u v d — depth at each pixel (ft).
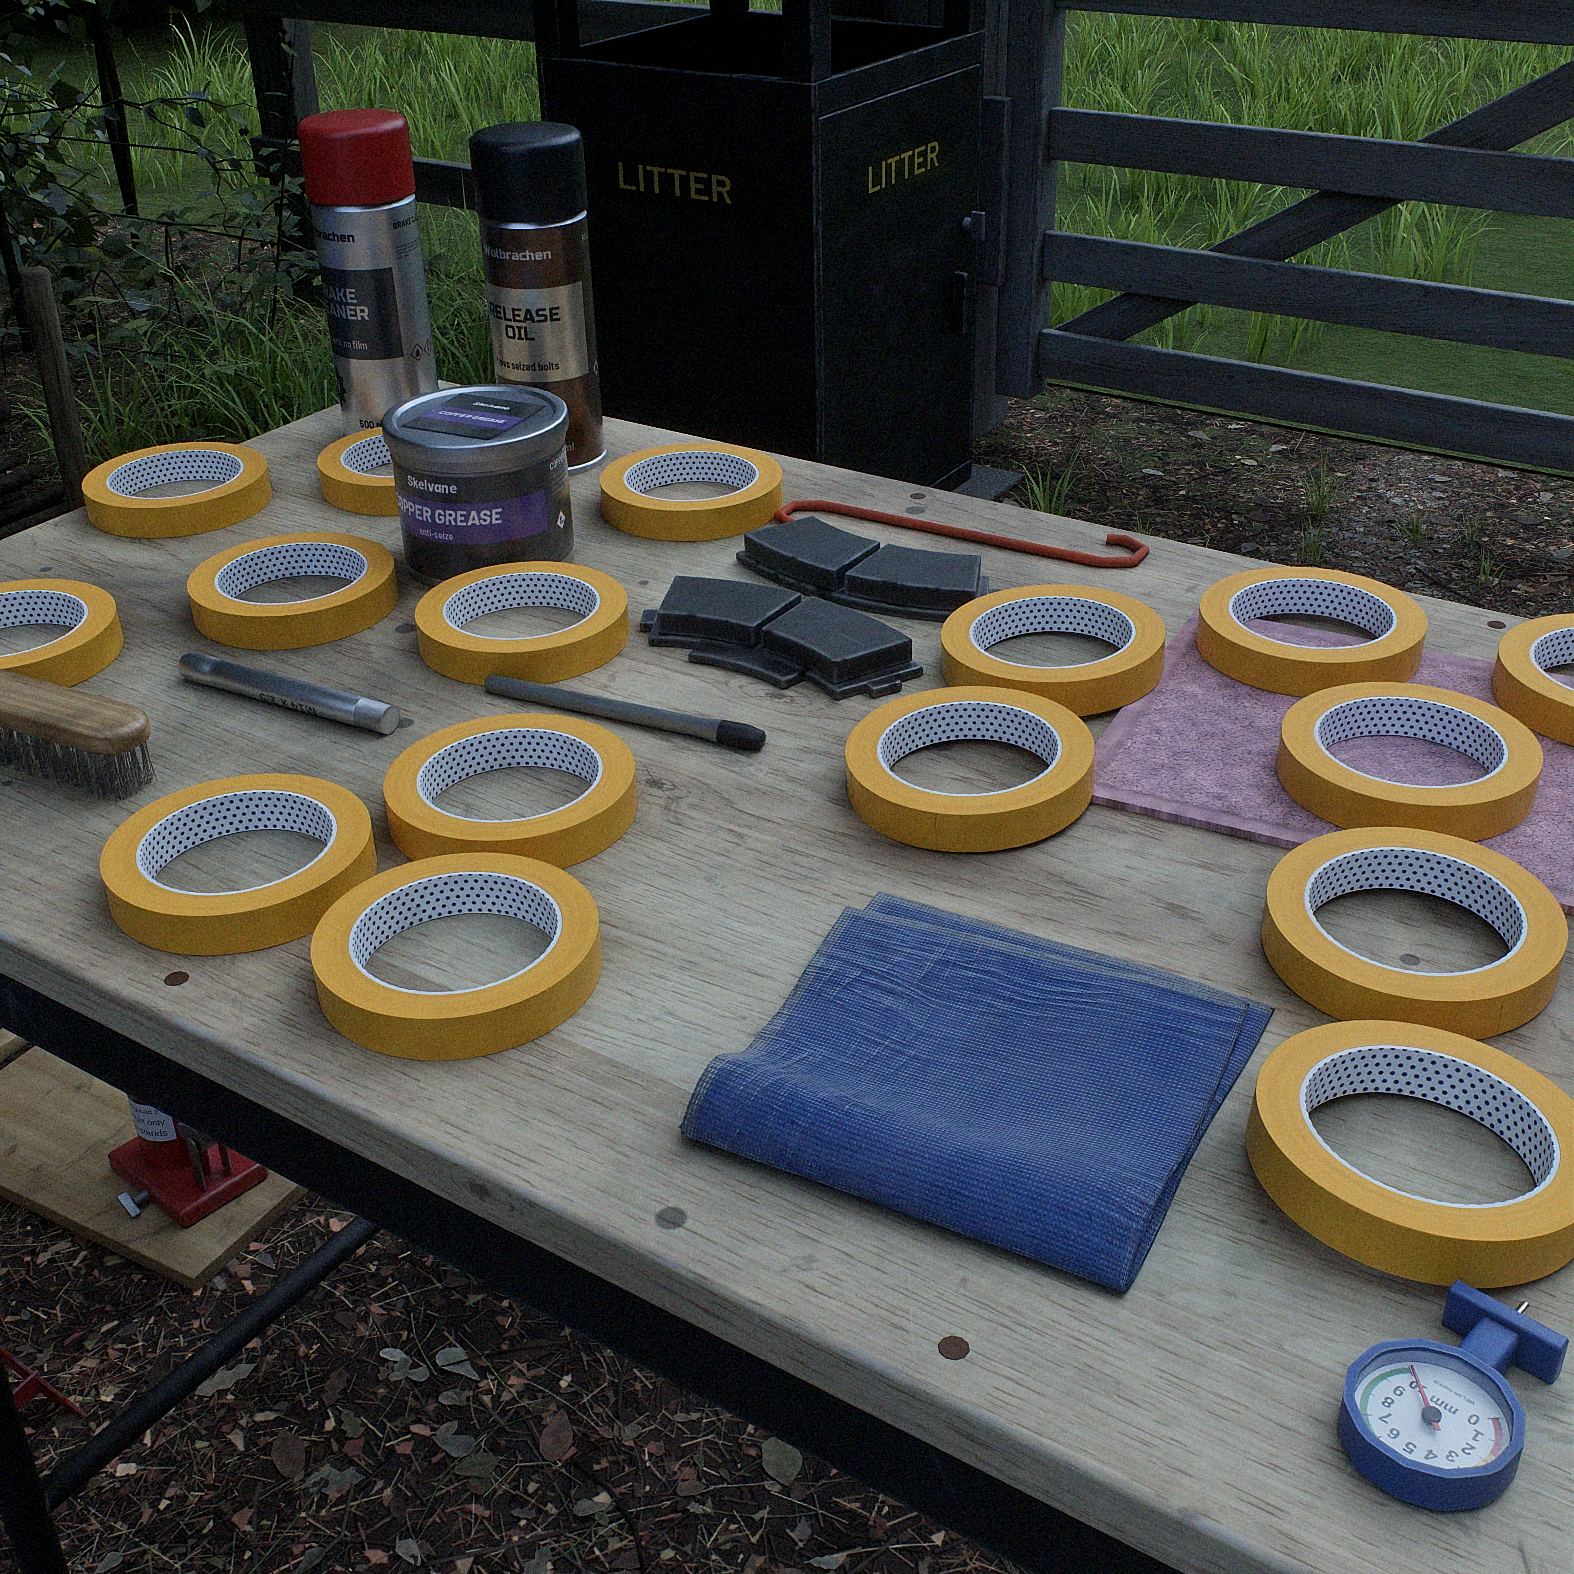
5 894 2.498
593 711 2.877
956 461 10.566
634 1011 2.247
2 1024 2.576
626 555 3.418
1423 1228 1.788
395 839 2.575
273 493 3.722
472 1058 2.177
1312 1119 2.052
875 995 2.223
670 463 3.695
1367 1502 1.624
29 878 2.531
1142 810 2.601
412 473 3.205
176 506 3.511
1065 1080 2.093
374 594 3.171
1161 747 2.739
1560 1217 1.813
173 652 3.116
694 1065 2.157
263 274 11.005
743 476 3.667
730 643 3.053
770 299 9.022
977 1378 1.752
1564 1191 1.847
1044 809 2.514
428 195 12.957
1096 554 3.374
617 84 8.964
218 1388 5.182
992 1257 1.885
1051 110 10.351
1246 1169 1.987
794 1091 2.005
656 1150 2.034
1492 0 8.867
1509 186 9.193
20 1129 6.054
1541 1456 1.661
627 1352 2.040
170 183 17.526
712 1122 2.005
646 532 3.477
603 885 2.484
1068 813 2.552
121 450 10.830
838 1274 1.870
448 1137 2.060
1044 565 3.337
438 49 22.091
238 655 3.101
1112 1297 1.835
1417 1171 1.978
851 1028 2.170
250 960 2.355
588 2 11.499
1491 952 2.309
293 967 2.340
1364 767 2.676
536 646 2.963
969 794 2.532
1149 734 2.773
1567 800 2.586
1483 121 9.197
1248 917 2.386
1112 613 3.007
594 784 2.589
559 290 3.582
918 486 3.675
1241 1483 1.644
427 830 2.494
